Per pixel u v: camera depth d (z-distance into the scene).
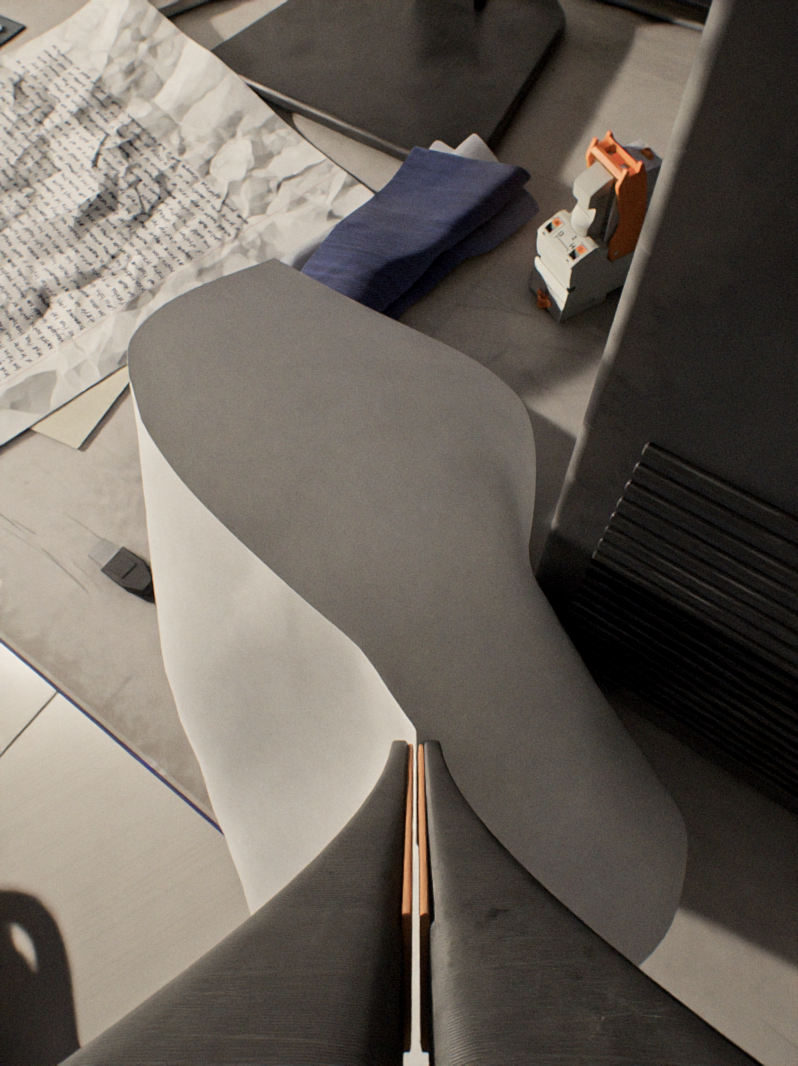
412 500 0.240
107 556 0.351
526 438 0.304
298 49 0.497
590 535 0.202
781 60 0.083
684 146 0.098
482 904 0.090
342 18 0.508
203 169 0.471
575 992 0.074
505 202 0.413
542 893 0.093
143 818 1.027
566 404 0.377
